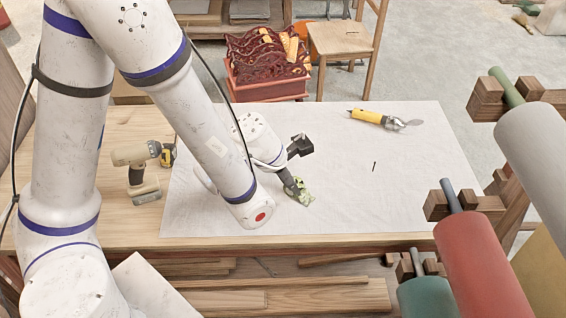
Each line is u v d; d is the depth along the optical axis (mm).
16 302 1452
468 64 3400
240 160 863
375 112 1545
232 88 2583
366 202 1297
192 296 1671
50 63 657
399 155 1448
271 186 1339
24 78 3172
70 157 752
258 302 1657
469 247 826
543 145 596
